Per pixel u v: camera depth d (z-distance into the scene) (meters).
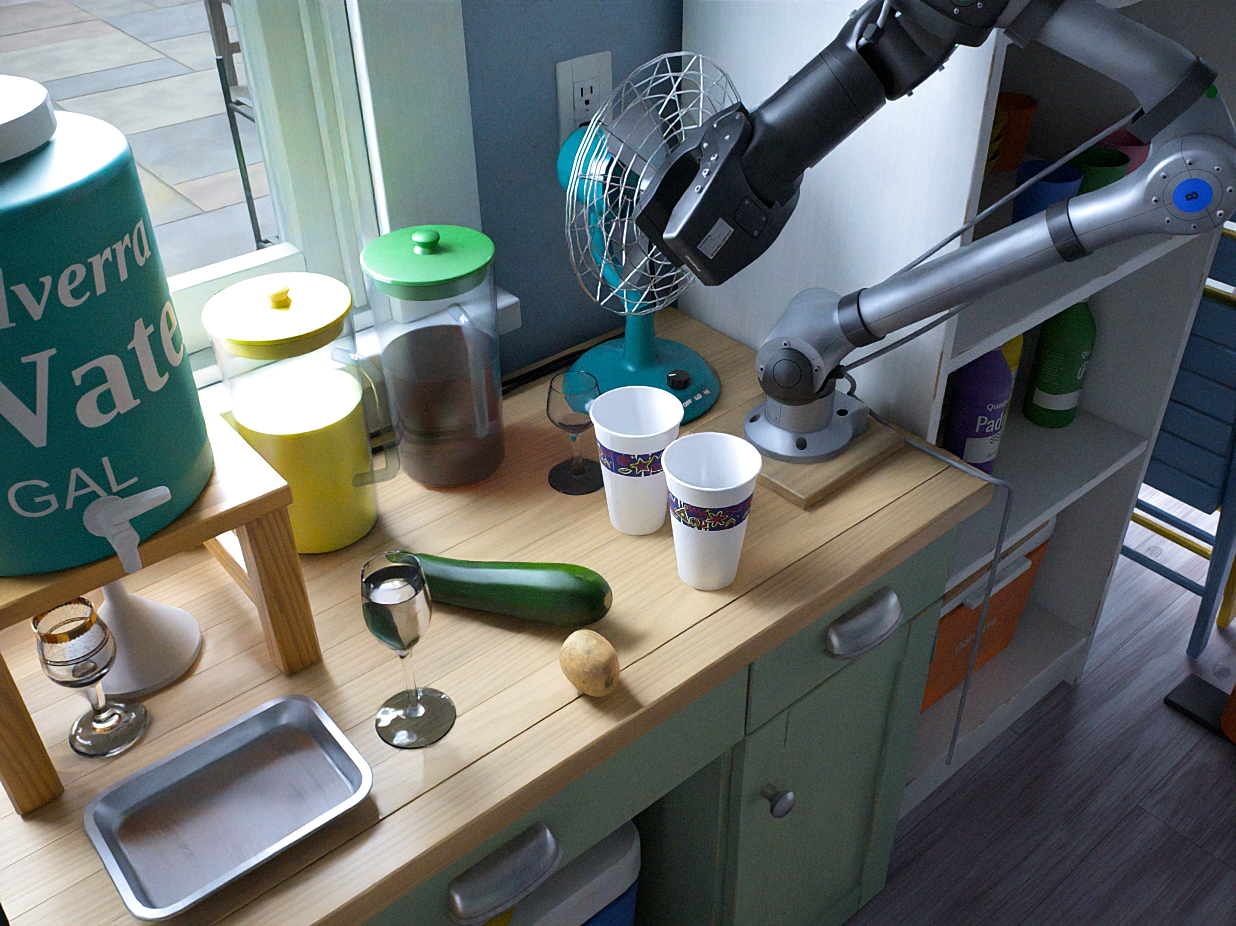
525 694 0.863
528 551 1.002
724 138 0.881
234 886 0.731
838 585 0.965
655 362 1.193
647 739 0.911
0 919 1.154
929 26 0.835
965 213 1.007
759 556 0.992
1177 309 1.481
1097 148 1.343
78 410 0.669
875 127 1.047
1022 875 1.587
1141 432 1.592
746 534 1.017
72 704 0.861
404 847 0.753
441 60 1.025
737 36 1.137
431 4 0.994
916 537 1.023
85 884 0.733
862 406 1.109
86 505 0.699
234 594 0.960
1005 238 0.921
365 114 1.013
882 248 1.096
